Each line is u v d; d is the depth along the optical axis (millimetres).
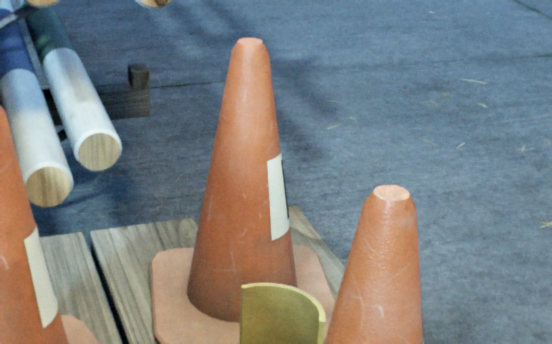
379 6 4433
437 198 2643
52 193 1603
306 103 3255
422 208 2584
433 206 2598
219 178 941
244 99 907
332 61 3672
